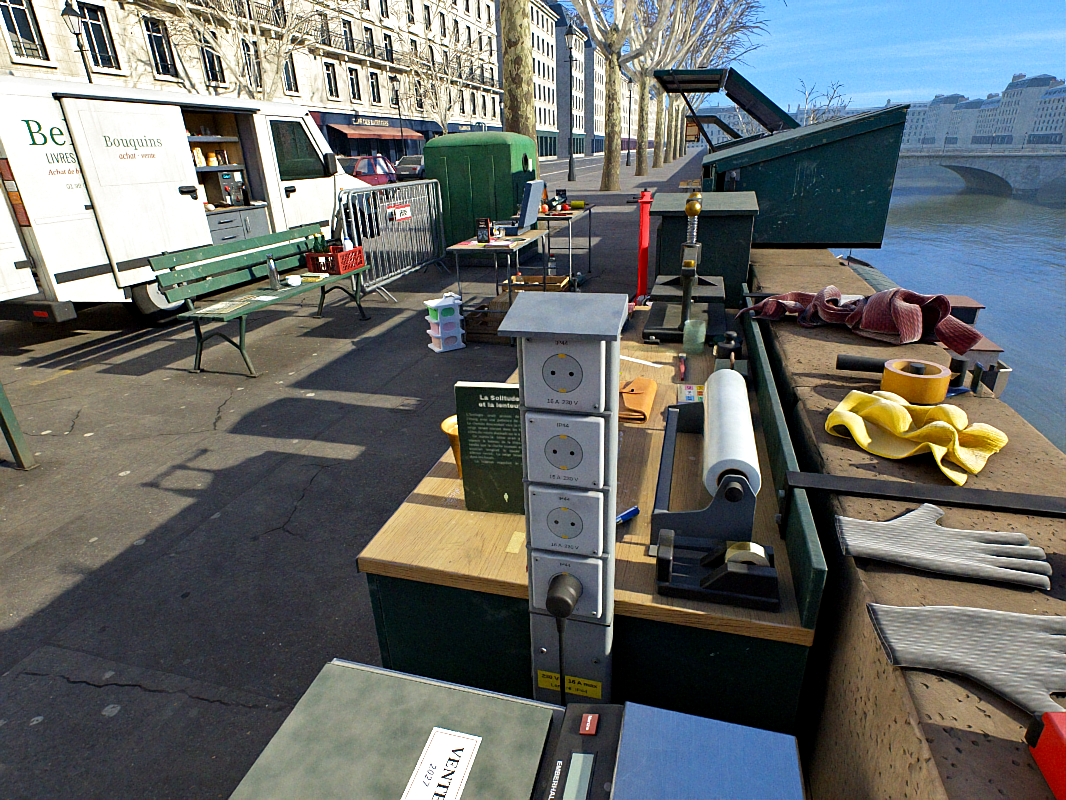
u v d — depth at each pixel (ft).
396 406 11.070
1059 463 2.781
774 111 16.822
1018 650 1.747
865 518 2.431
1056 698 1.628
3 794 4.448
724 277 7.022
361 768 1.943
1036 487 2.600
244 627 5.957
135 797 4.391
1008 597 1.991
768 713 2.507
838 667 2.302
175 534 7.499
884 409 3.038
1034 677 1.654
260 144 20.001
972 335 4.305
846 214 8.232
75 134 13.975
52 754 4.738
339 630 5.874
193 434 10.256
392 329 16.031
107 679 5.413
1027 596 1.991
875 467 2.807
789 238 8.542
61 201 13.927
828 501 2.652
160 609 6.242
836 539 2.493
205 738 4.822
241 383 12.538
